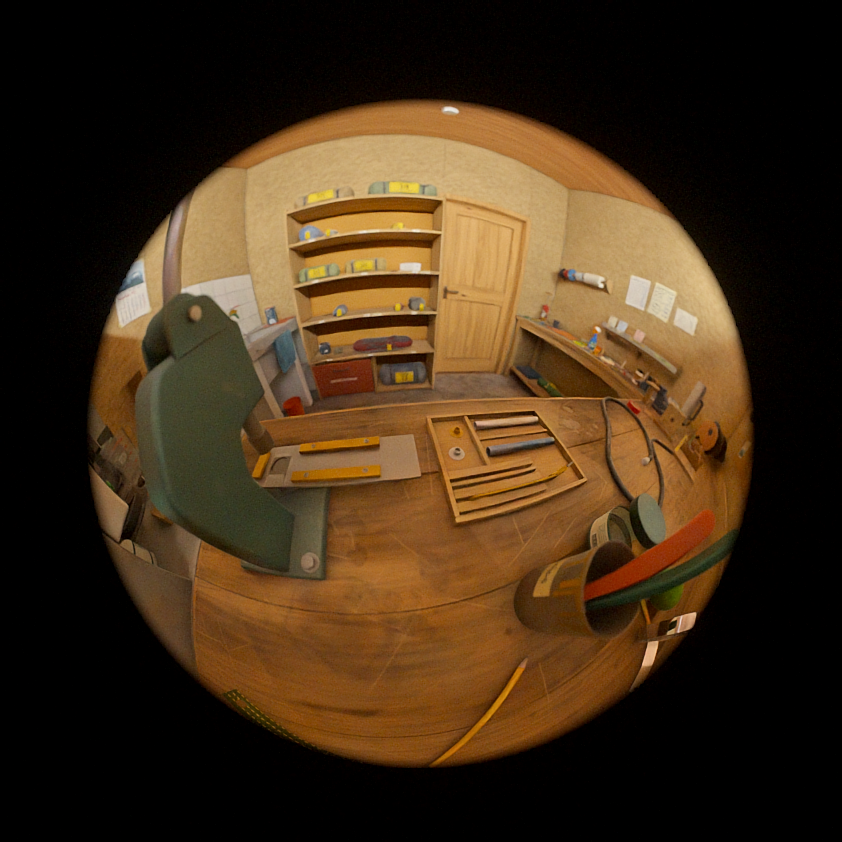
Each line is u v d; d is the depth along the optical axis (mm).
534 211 859
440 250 1056
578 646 69
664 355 544
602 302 1030
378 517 195
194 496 52
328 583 137
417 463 195
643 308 628
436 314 1467
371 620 116
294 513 171
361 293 1467
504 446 250
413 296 1439
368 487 220
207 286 526
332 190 528
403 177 647
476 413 304
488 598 132
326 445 199
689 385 407
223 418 84
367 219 939
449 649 97
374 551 167
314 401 1849
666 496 171
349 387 1818
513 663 77
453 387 2088
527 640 93
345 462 191
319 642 90
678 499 155
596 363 991
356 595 133
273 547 115
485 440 275
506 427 299
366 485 222
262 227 657
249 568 116
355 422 302
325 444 200
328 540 170
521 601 115
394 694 59
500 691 55
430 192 675
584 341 1157
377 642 101
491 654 89
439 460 234
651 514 87
